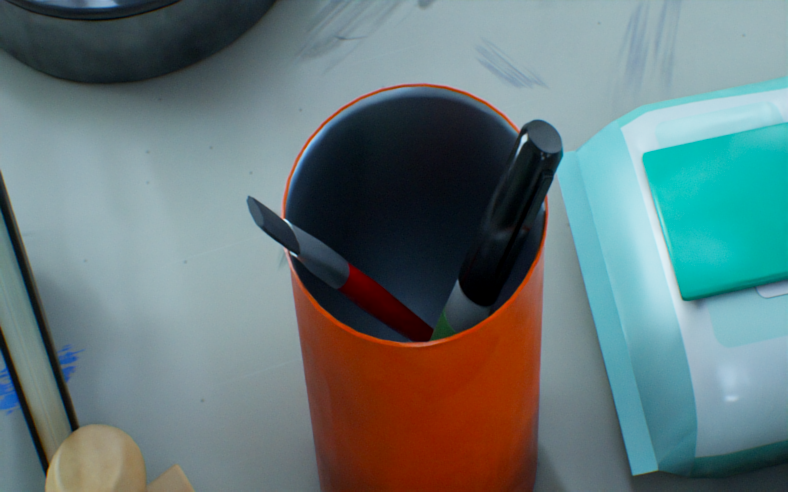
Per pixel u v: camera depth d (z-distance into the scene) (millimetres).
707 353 475
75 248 571
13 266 426
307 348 446
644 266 502
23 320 441
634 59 606
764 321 477
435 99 458
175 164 590
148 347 547
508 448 464
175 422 530
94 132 600
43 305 559
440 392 426
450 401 430
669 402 482
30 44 607
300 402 532
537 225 447
